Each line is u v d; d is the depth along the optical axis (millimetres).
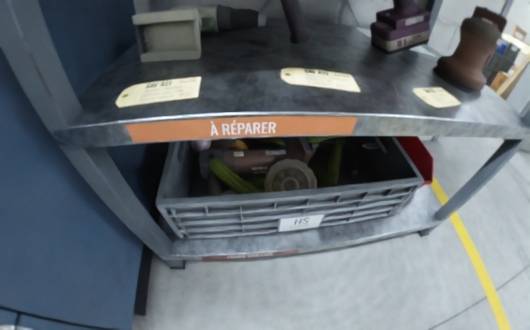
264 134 220
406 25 338
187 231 458
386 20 358
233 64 279
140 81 240
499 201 763
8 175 144
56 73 147
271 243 507
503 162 358
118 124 183
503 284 492
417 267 569
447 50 642
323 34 442
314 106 216
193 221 438
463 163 931
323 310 490
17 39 97
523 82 941
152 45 277
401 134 245
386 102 240
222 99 214
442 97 279
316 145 653
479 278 522
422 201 616
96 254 297
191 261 557
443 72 344
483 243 615
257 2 507
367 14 551
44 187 201
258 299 504
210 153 541
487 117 263
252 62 287
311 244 511
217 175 496
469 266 557
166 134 202
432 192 784
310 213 474
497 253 581
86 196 292
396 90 269
